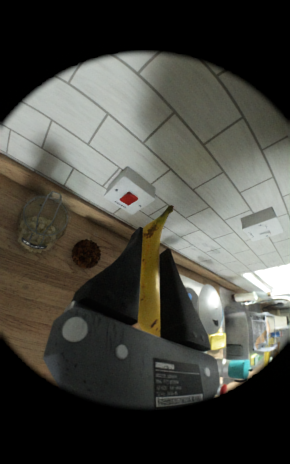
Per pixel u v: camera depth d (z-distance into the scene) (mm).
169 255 171
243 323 1029
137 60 168
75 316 62
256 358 909
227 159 277
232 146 255
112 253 492
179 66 170
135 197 336
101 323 65
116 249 507
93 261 417
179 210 415
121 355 60
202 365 87
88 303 75
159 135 258
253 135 232
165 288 144
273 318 1243
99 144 283
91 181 364
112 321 69
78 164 326
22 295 302
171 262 161
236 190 335
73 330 57
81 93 209
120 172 333
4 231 317
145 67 176
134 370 60
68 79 190
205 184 333
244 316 1045
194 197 370
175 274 149
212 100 201
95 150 294
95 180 360
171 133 252
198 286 736
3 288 282
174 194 369
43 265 352
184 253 634
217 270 755
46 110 231
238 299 921
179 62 165
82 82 195
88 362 51
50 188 374
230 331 1062
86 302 75
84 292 76
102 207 442
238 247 544
